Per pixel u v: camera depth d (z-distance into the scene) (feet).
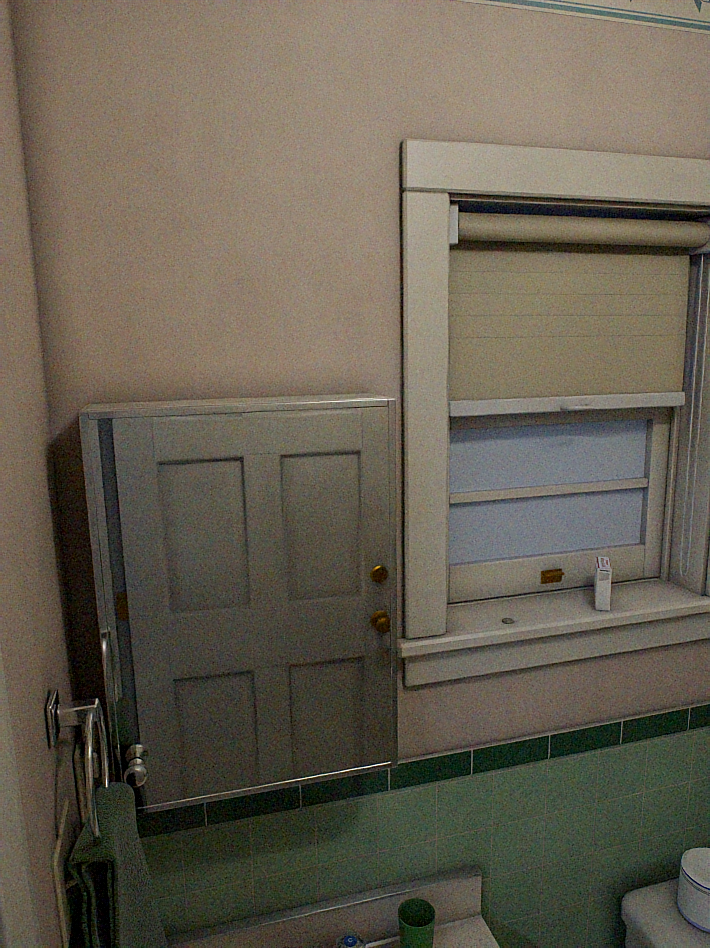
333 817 3.745
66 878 2.477
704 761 4.420
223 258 3.099
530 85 3.335
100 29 2.804
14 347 2.376
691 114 3.597
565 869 4.266
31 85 2.775
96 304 2.991
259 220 3.111
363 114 3.149
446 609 3.733
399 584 3.630
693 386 4.076
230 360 3.188
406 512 3.518
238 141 3.026
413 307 3.324
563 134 3.426
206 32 2.913
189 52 2.909
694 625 4.167
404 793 3.840
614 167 3.472
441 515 3.565
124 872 2.633
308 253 3.196
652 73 3.496
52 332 2.964
